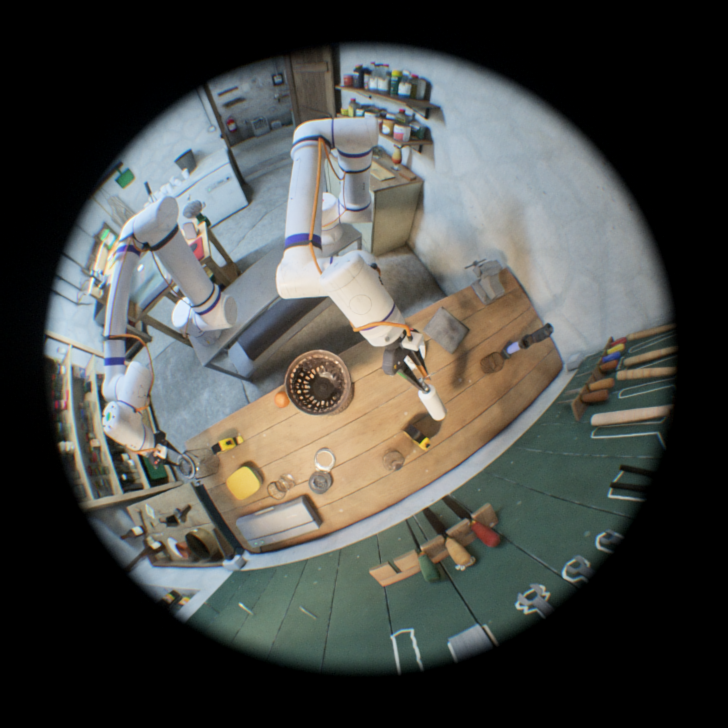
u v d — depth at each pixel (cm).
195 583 45.0
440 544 35.4
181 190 140.9
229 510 83.5
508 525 32.5
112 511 68.6
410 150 118.6
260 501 85.2
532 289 106.4
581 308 76.6
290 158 255.7
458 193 114.7
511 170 68.3
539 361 99.0
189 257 66.8
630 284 40.0
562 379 88.5
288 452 90.5
